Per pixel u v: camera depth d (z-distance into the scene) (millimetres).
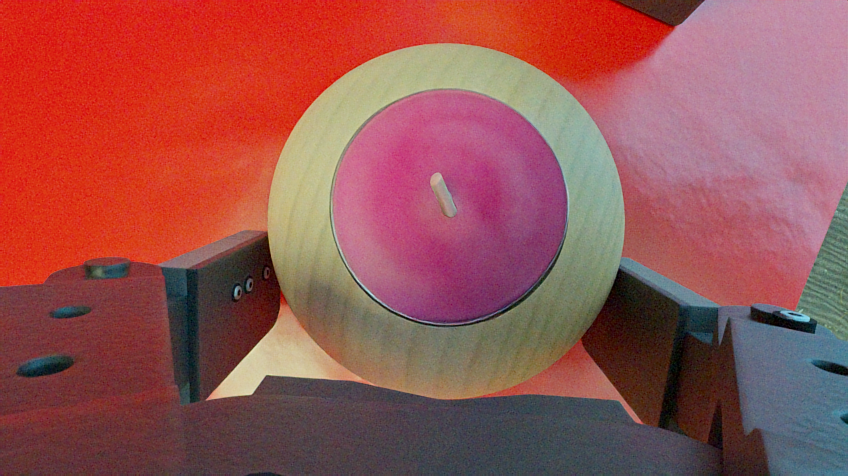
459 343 73
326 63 121
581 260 75
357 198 74
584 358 114
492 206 74
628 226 117
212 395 114
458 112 75
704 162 118
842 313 833
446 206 71
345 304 74
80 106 120
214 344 73
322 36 121
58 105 120
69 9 122
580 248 75
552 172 74
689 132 119
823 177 117
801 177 117
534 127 75
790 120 119
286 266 80
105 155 119
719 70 120
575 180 75
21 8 123
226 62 121
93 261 57
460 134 75
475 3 122
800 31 121
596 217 76
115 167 119
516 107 76
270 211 84
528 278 73
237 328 82
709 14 121
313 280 76
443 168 75
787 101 119
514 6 122
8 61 121
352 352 78
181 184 118
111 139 119
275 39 121
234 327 81
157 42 122
